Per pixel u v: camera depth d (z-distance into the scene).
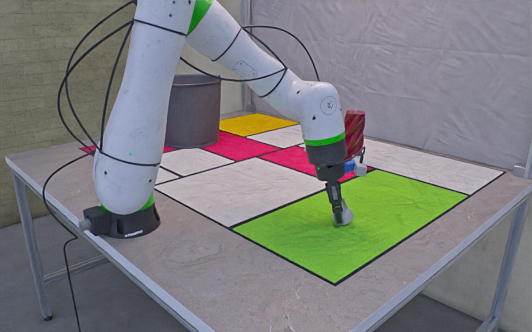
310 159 1.076
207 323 0.776
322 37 2.036
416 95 1.775
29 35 2.654
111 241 1.054
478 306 1.976
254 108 2.478
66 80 0.891
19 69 2.664
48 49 2.756
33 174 1.495
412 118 1.813
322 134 1.025
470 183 1.435
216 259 0.982
